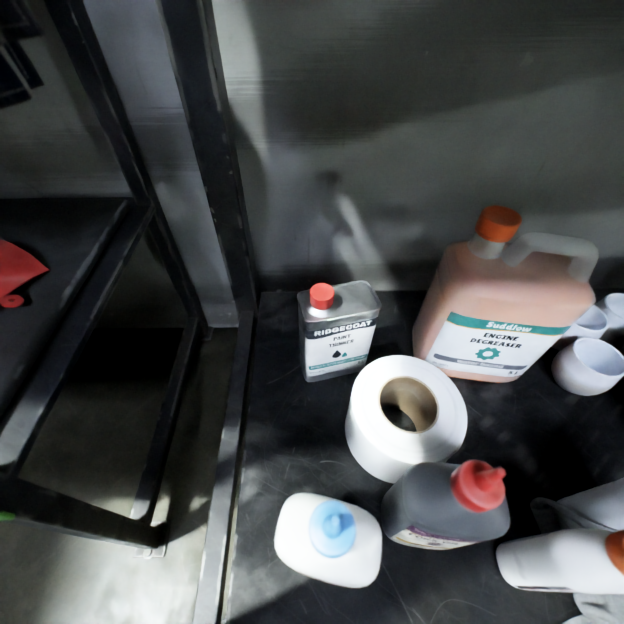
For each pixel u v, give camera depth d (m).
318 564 0.270
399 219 0.639
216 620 0.383
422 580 0.395
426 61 0.445
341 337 0.484
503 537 0.423
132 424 0.725
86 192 0.586
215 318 0.870
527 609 0.378
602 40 0.430
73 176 0.563
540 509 0.427
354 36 0.423
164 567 0.561
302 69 0.450
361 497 0.454
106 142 0.521
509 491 0.458
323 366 0.537
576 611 0.377
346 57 0.440
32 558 0.570
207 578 0.407
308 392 0.557
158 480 0.579
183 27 0.339
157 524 0.598
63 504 0.352
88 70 0.420
